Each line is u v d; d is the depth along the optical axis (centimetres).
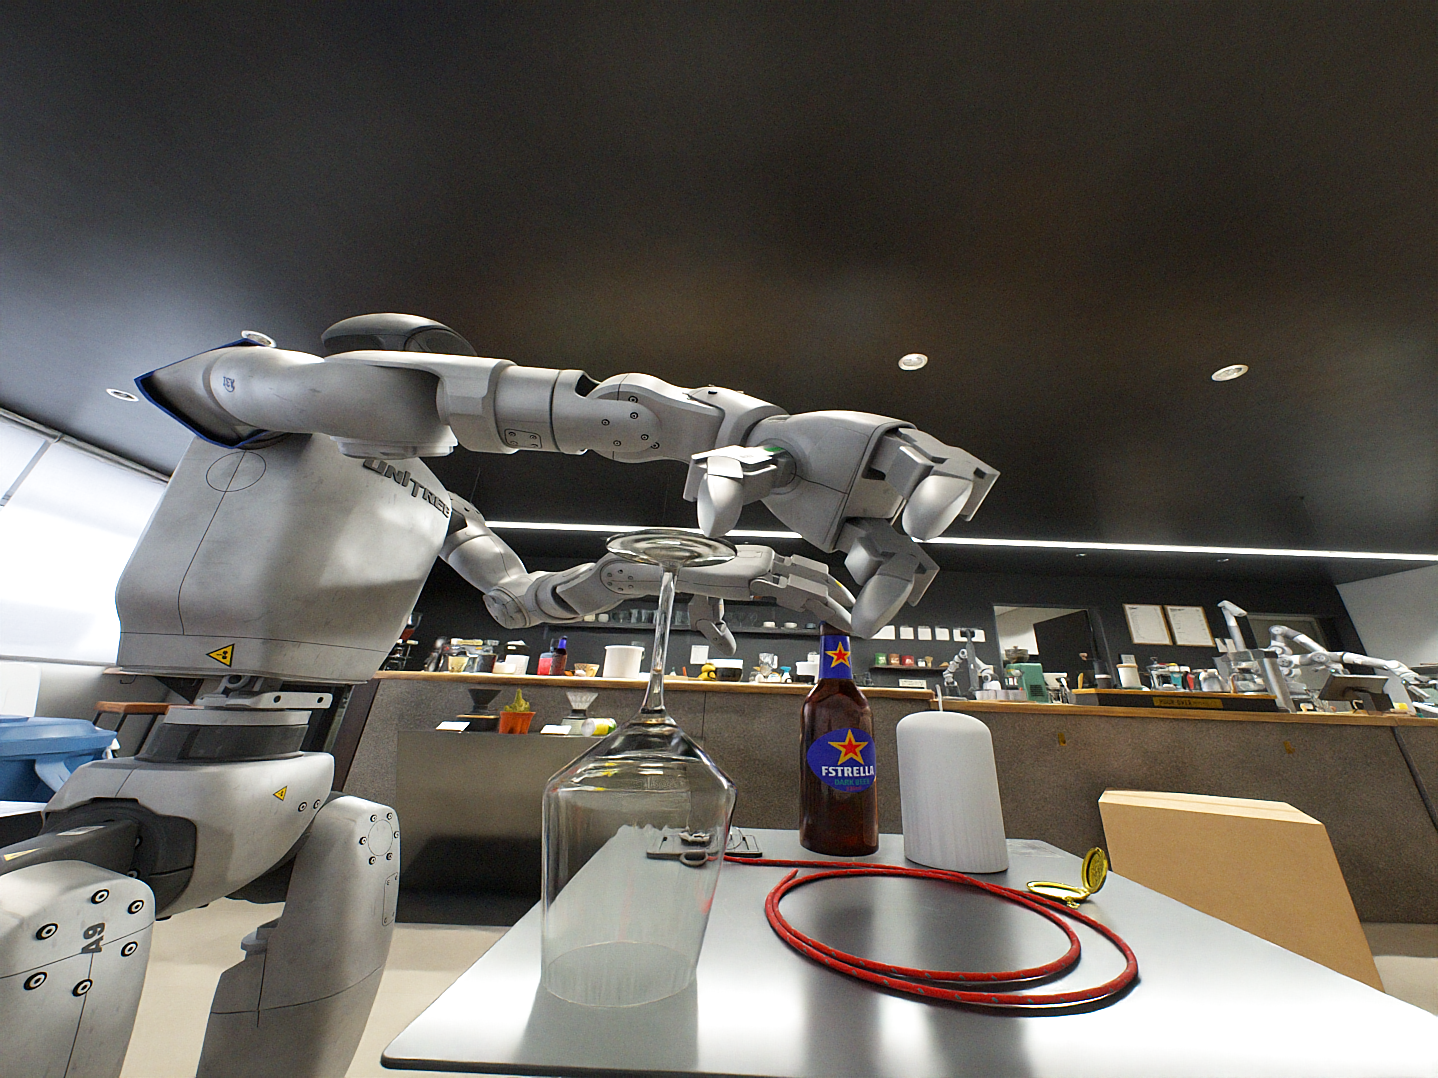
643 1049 16.7
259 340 205.8
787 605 44.6
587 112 120.9
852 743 42.5
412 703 221.9
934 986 21.2
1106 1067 16.6
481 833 192.3
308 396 28.2
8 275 175.7
